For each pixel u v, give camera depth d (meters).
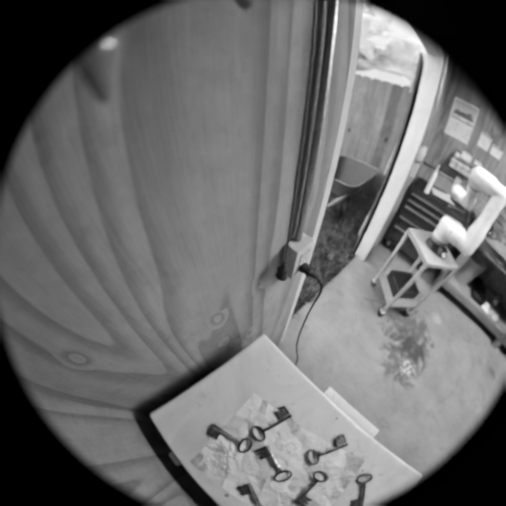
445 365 1.190
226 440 0.412
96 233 0.178
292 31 0.159
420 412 0.969
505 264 0.945
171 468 0.385
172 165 0.201
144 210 0.209
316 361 1.333
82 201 0.149
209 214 0.285
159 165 0.190
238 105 0.203
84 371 0.257
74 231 0.156
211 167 0.238
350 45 0.218
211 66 0.150
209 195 0.264
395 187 1.353
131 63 0.101
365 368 1.276
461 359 1.191
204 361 0.627
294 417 0.464
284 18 0.139
